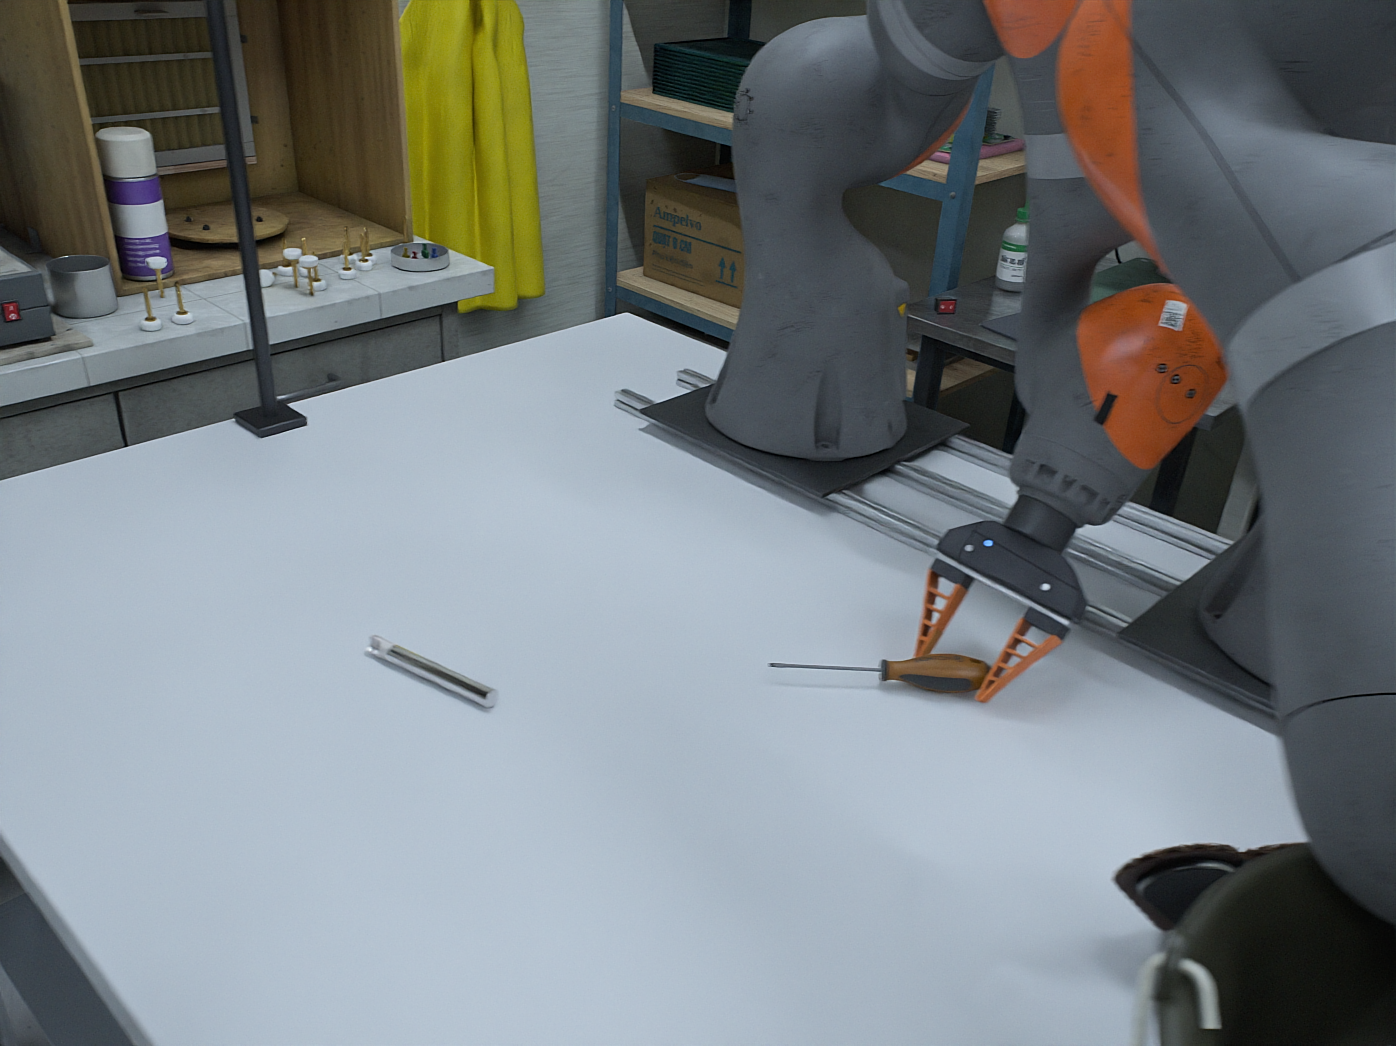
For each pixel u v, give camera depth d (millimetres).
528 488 1313
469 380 1563
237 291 1657
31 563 1128
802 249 1274
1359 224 514
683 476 1360
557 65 2526
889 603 1152
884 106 1210
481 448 1392
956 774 941
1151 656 1093
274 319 1591
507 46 2349
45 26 1481
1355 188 525
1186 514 2408
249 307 1339
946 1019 743
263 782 890
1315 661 475
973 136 2027
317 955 758
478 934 778
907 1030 734
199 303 1608
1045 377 1023
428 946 768
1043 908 826
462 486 1309
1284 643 496
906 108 1181
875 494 1349
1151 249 624
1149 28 606
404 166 1841
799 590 1163
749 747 955
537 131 2552
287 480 1297
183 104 1870
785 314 1319
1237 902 522
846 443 1354
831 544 1245
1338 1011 572
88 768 893
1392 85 603
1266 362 539
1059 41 880
